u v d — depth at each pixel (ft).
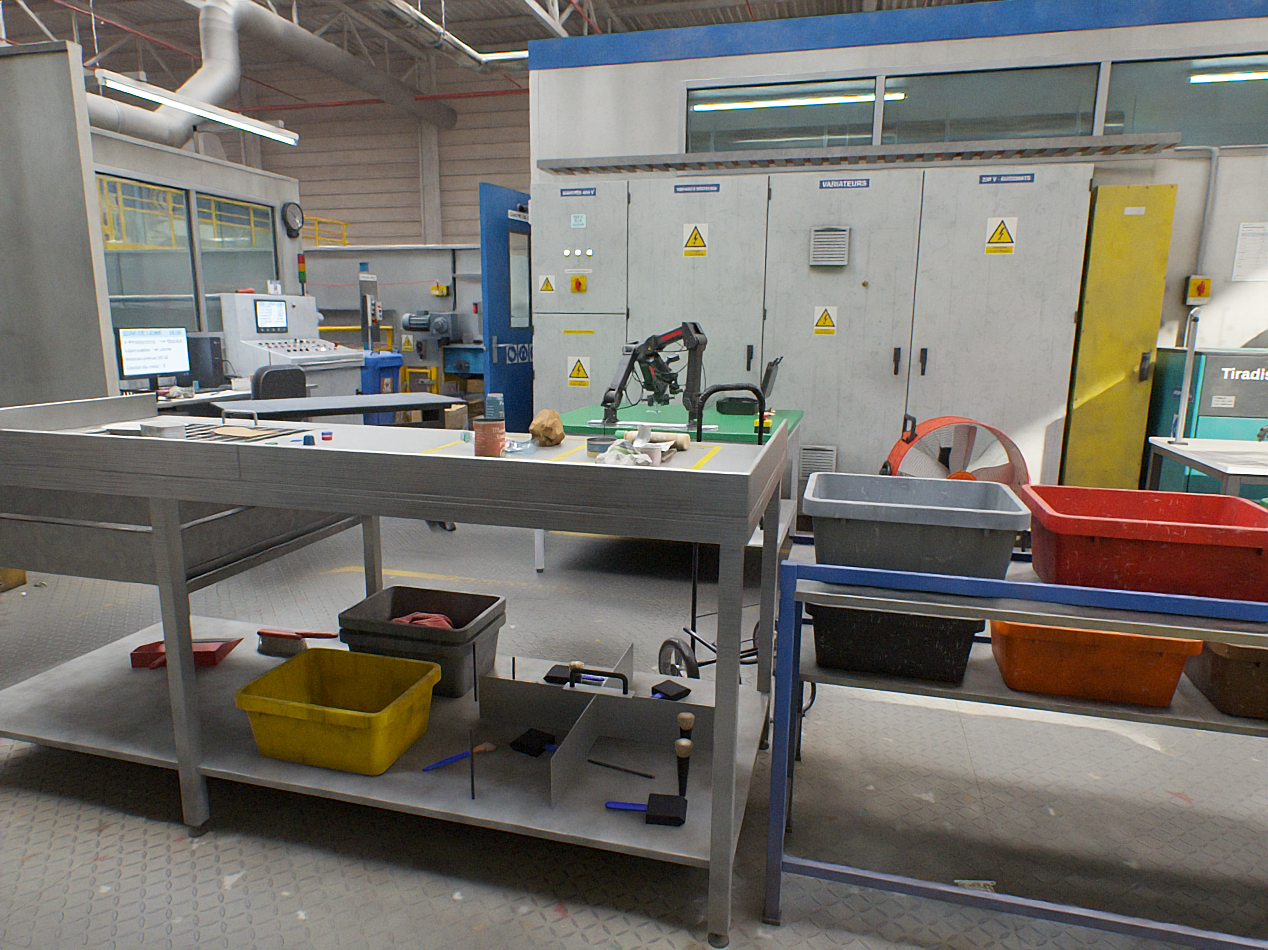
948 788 7.007
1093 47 13.859
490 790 5.885
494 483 4.945
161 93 14.714
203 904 5.535
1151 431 14.059
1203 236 13.866
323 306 27.317
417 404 14.337
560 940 5.248
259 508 7.037
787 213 14.416
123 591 11.753
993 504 5.475
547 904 5.569
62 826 6.359
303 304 21.232
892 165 15.010
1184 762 7.463
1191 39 13.480
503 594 11.798
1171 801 6.851
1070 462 14.019
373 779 6.009
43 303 11.581
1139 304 13.305
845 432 14.856
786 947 5.210
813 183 14.210
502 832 6.343
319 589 11.929
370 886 5.727
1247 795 6.950
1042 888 5.779
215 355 17.216
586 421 12.650
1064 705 5.754
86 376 11.621
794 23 14.998
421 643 7.139
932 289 14.022
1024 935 5.334
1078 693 5.848
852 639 6.182
